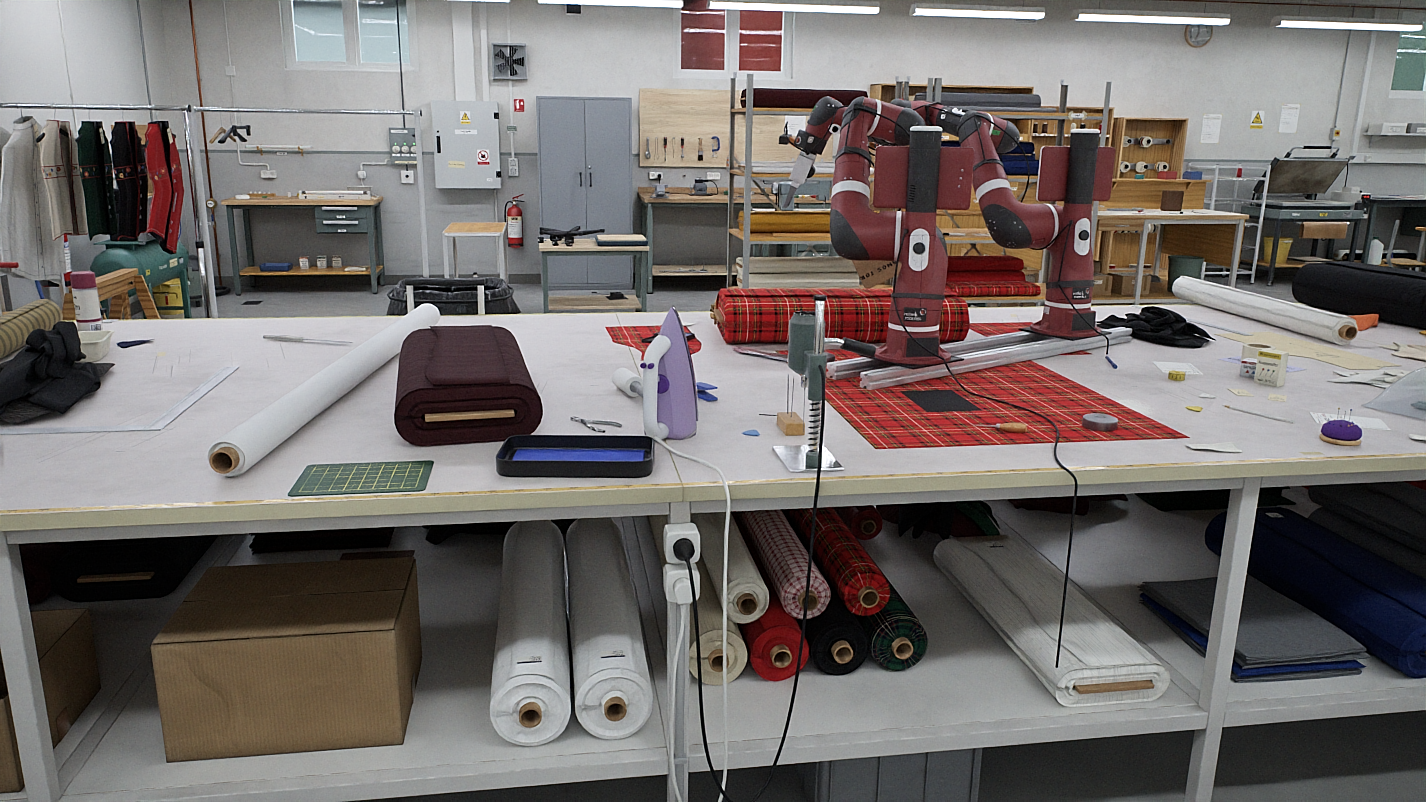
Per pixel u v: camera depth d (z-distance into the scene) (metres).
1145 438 2.257
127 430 2.208
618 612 2.368
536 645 2.206
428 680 2.385
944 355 2.772
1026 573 2.767
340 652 2.064
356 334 3.249
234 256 9.293
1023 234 3.117
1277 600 2.695
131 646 2.520
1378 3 10.928
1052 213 3.141
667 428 2.192
